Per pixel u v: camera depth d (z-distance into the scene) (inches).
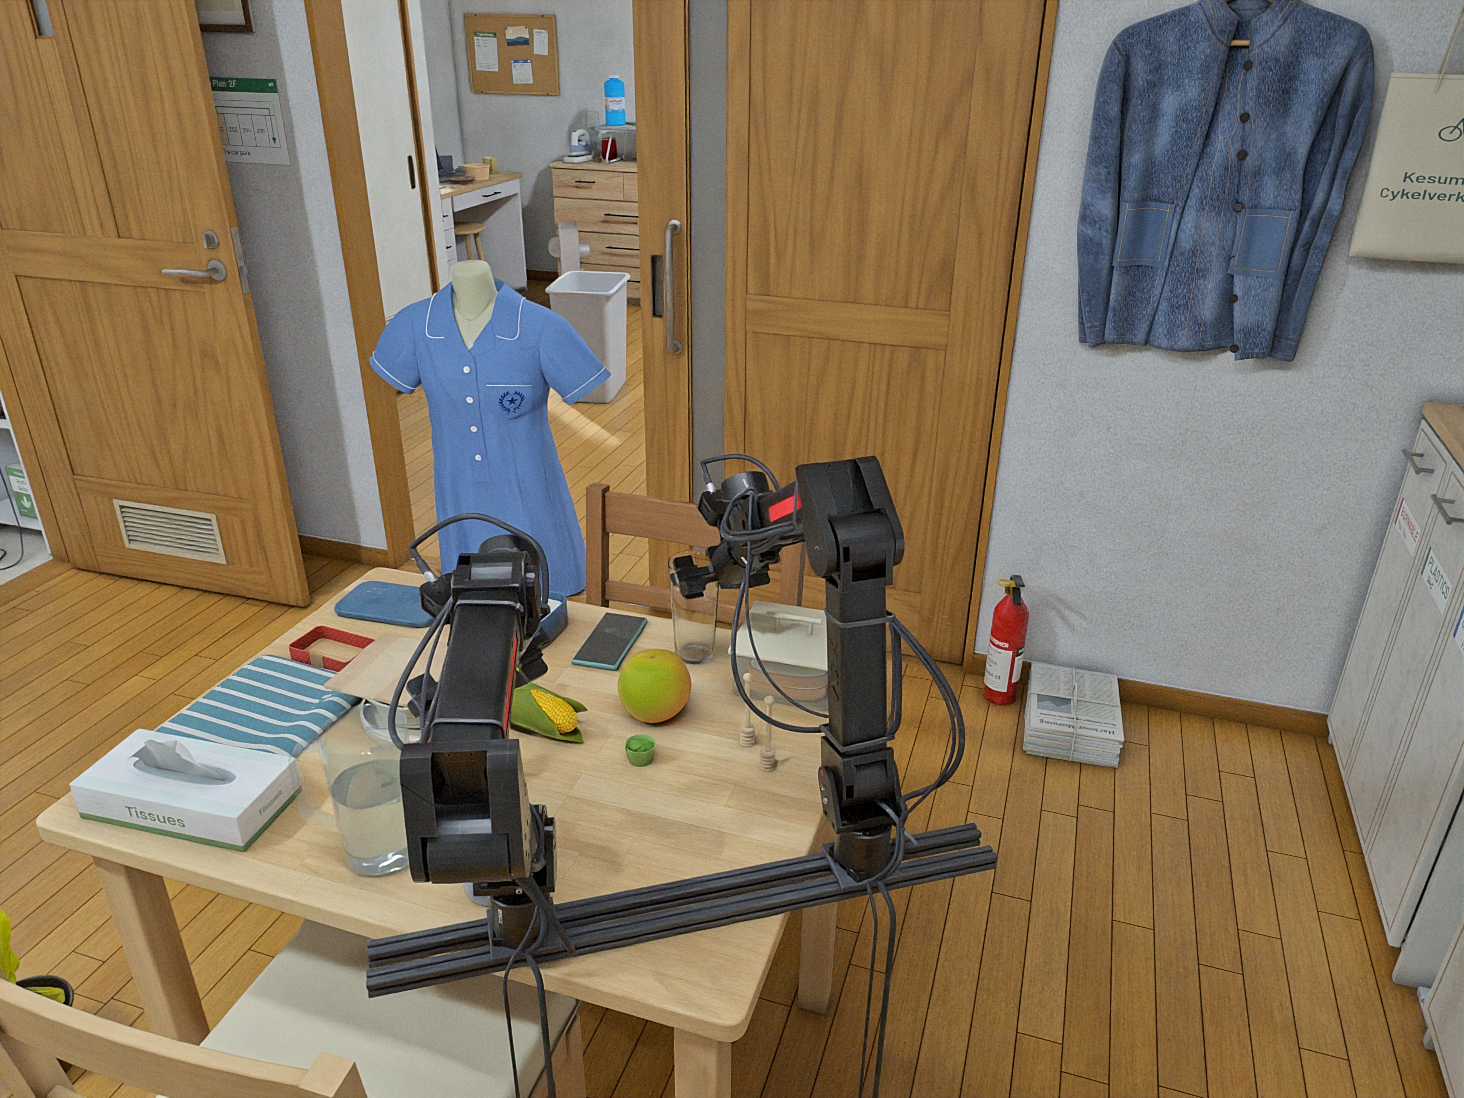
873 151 93.88
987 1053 71.23
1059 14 84.26
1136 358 93.44
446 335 109.95
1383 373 87.73
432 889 46.81
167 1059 35.44
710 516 57.03
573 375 111.92
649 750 53.99
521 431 114.23
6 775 96.21
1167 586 101.33
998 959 78.28
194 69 97.24
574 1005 55.13
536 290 261.39
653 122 98.82
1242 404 92.25
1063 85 86.27
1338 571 95.66
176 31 96.13
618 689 57.19
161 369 113.68
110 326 113.15
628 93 243.77
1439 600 77.04
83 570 131.04
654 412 111.75
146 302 110.42
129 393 116.41
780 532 45.86
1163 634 103.51
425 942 43.13
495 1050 50.81
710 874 46.61
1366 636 92.53
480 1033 51.64
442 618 40.68
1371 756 86.38
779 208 98.66
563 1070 56.12
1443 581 76.85
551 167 239.29
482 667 33.82
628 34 238.17
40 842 88.61
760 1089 68.76
